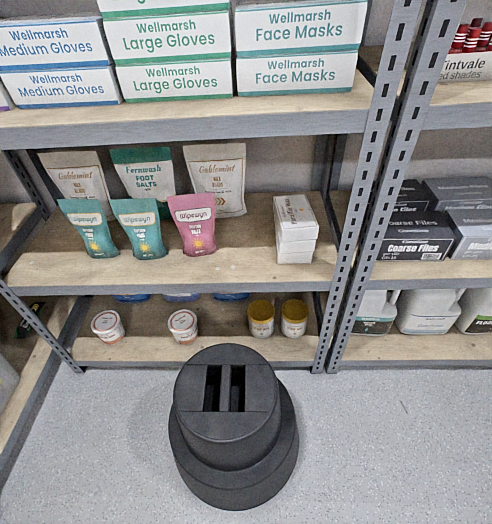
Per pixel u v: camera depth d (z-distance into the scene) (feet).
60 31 1.786
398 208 3.147
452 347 3.834
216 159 3.082
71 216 2.843
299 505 3.111
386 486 3.179
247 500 2.904
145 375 4.166
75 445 3.610
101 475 3.387
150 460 3.461
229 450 2.439
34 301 4.744
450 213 2.907
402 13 1.460
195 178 3.219
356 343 3.950
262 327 3.905
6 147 1.981
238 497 2.819
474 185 3.197
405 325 3.885
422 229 2.774
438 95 1.832
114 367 4.271
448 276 2.748
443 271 2.791
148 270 3.014
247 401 2.546
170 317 4.004
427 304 3.537
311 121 1.822
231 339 4.096
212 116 1.825
